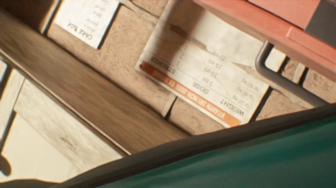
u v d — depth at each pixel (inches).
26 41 32.58
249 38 28.09
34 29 38.61
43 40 36.02
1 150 25.63
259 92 27.64
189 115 30.51
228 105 28.73
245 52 28.21
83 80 30.11
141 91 32.68
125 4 33.53
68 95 25.12
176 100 31.08
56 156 23.10
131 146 22.33
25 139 24.45
